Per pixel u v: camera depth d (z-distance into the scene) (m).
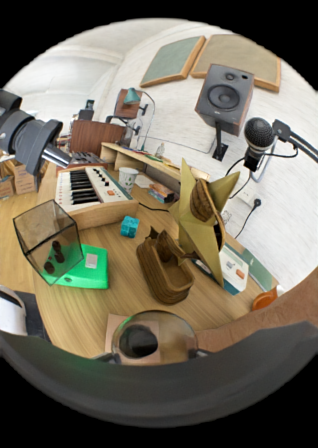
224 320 0.182
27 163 0.106
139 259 0.251
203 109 0.254
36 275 0.134
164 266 0.219
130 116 0.670
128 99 0.434
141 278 0.229
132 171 0.470
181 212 0.166
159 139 0.716
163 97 0.570
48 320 0.089
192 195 0.128
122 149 0.590
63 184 0.325
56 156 0.141
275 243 0.368
